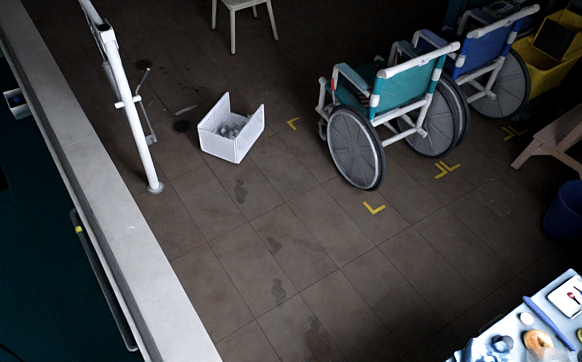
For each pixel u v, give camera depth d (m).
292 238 2.939
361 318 2.613
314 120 3.640
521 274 2.809
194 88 3.863
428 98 3.000
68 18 4.474
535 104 3.584
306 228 2.989
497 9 3.621
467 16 3.357
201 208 3.078
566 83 3.962
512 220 3.058
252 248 2.888
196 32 4.374
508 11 3.658
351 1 4.764
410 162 3.370
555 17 3.400
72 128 2.938
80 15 4.511
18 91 3.314
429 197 3.168
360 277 2.773
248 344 2.510
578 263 2.865
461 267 2.830
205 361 2.037
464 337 2.558
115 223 2.488
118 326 2.141
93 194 2.609
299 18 4.555
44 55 3.407
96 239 2.423
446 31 3.476
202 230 2.968
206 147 3.366
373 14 4.615
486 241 2.952
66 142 2.860
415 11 4.657
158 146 3.436
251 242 2.915
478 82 3.579
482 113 3.665
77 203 2.568
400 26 4.489
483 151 3.449
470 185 3.241
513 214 3.089
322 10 4.651
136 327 2.130
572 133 2.884
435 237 2.963
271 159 3.370
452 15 3.728
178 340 2.094
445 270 2.815
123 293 2.221
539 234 2.993
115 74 2.429
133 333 2.112
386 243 2.928
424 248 2.910
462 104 3.016
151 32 4.359
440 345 2.527
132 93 3.807
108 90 3.824
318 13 4.615
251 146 3.450
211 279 2.750
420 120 3.152
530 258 2.880
